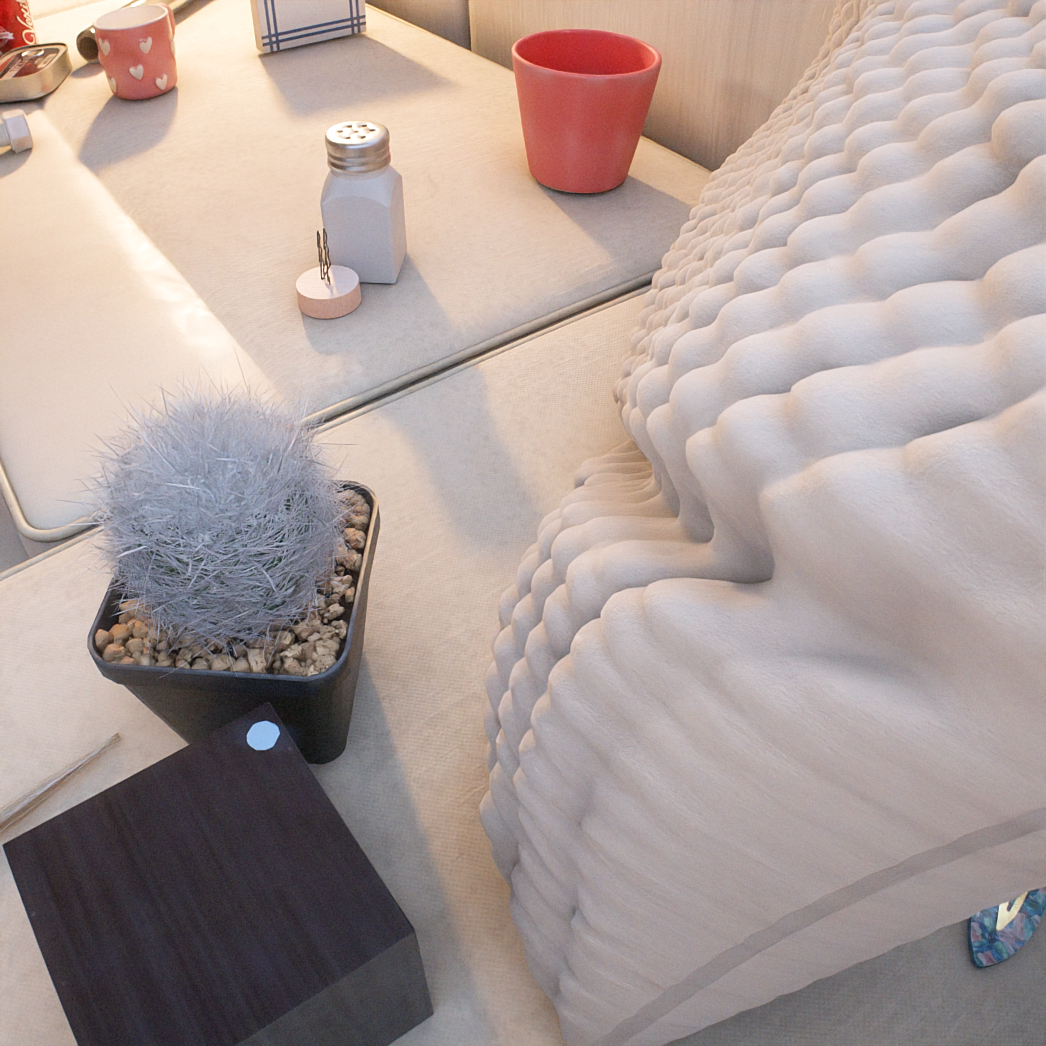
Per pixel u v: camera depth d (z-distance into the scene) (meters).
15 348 0.544
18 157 0.737
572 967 0.249
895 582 0.136
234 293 0.586
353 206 0.551
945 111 0.179
